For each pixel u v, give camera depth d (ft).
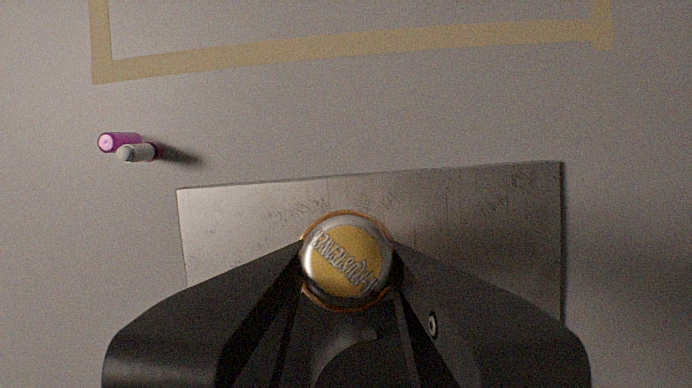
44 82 1.358
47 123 1.373
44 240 1.415
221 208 1.341
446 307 0.285
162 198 1.399
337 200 1.338
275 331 0.380
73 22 1.338
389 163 1.386
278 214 1.343
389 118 1.371
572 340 0.231
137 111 1.369
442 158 1.384
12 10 1.332
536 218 1.343
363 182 1.332
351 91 1.363
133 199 1.399
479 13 1.336
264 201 1.339
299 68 1.355
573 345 0.228
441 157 1.384
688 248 1.416
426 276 0.346
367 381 1.117
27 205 1.403
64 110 1.369
